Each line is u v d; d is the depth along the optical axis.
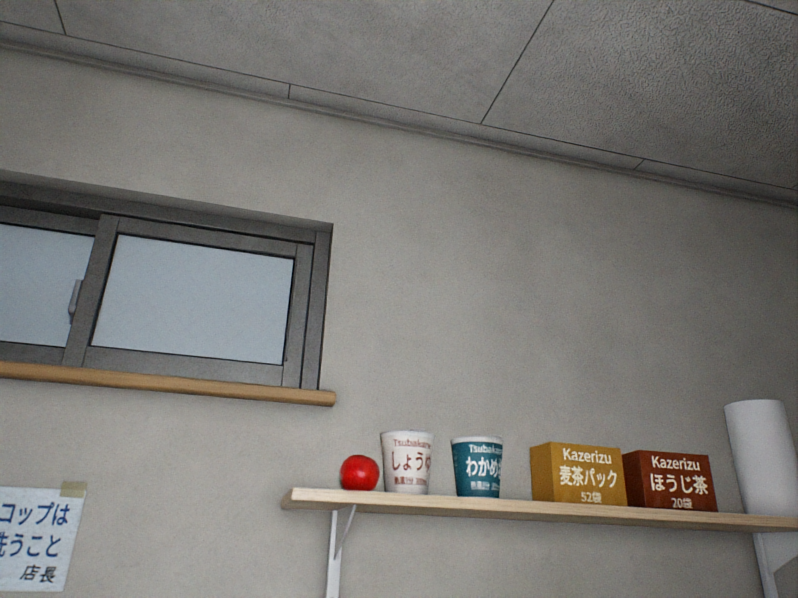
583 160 1.533
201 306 1.196
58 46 1.241
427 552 1.072
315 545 1.028
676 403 1.336
